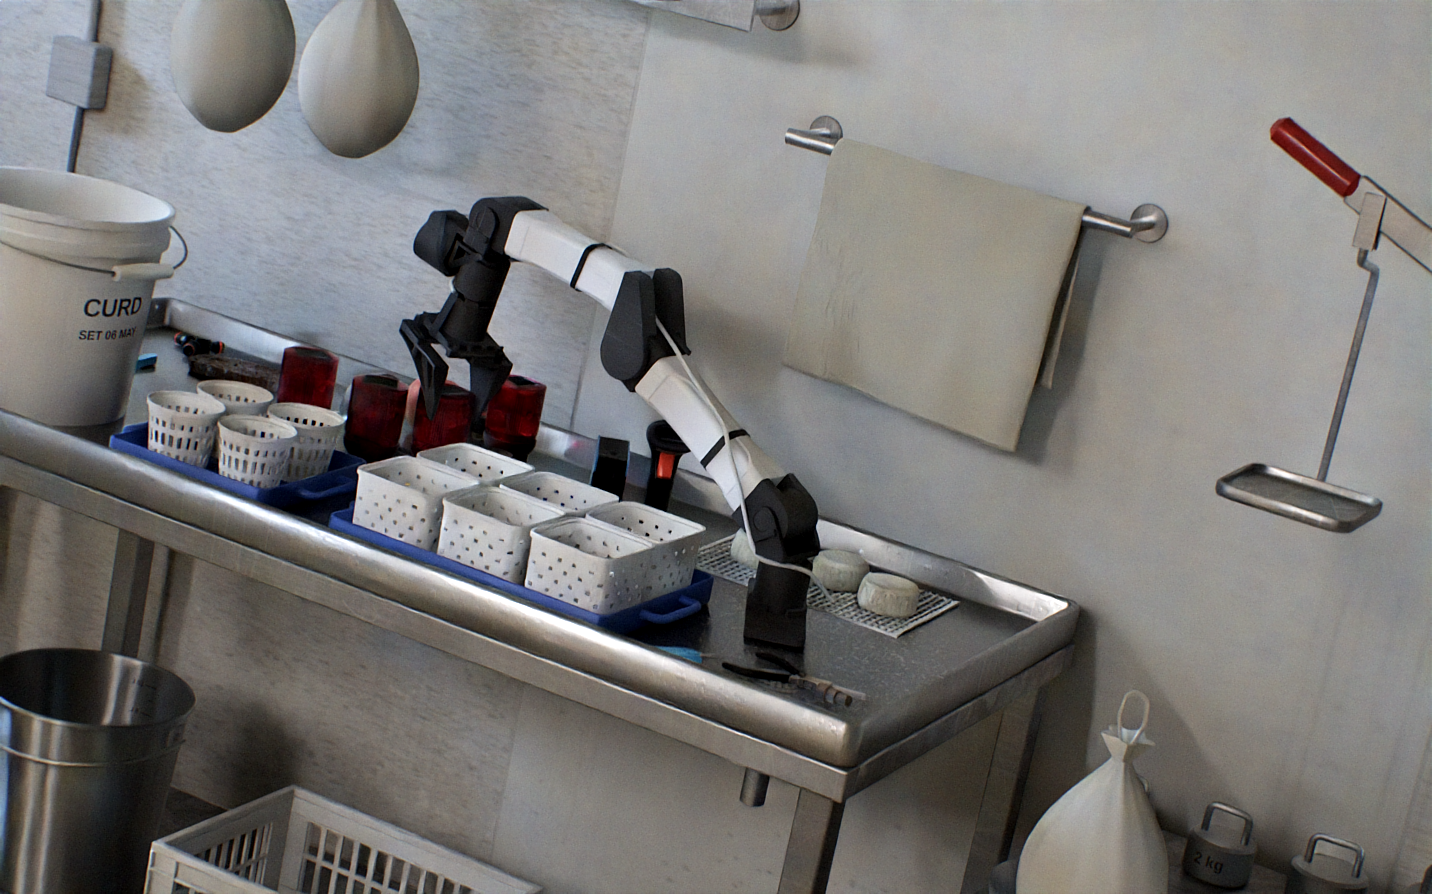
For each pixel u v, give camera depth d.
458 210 3.853
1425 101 3.243
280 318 4.013
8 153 4.194
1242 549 3.417
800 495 3.266
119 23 4.067
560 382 3.819
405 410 3.660
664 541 3.178
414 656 3.991
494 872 3.664
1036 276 3.372
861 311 3.483
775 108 3.615
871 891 3.714
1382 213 2.913
